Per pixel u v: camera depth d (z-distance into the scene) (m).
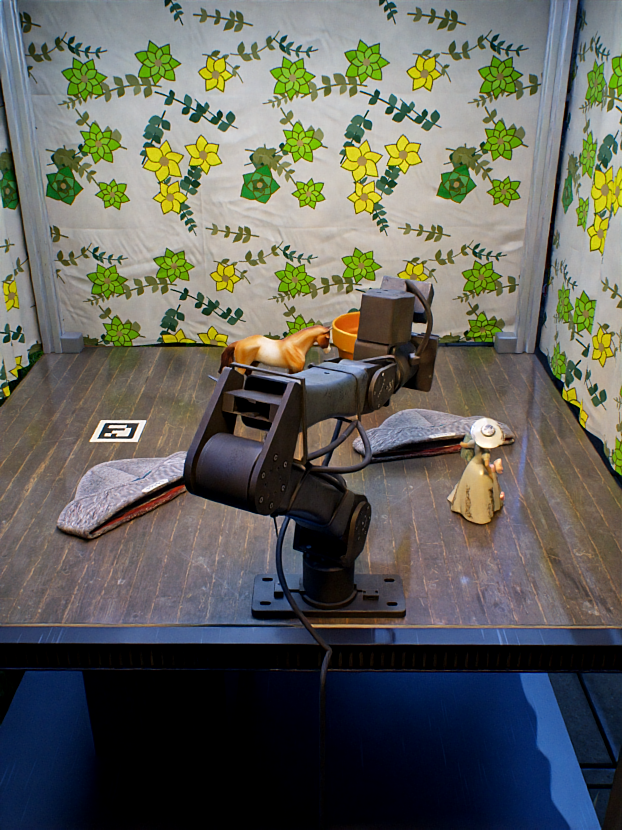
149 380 1.659
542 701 1.570
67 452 1.389
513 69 1.594
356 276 1.779
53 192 1.697
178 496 1.261
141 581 1.073
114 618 1.008
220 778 1.416
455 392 1.601
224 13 1.541
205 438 0.764
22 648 0.980
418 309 1.060
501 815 1.348
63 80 1.597
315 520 0.909
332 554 0.992
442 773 1.423
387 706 1.561
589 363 1.433
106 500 1.201
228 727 1.441
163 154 1.670
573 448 1.394
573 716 1.837
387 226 1.722
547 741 1.484
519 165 1.672
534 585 1.062
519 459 1.361
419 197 1.688
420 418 1.444
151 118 1.637
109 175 1.671
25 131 1.590
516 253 1.749
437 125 1.628
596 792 1.659
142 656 0.986
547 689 1.598
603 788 1.676
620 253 1.314
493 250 1.754
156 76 1.604
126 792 1.391
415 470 1.330
